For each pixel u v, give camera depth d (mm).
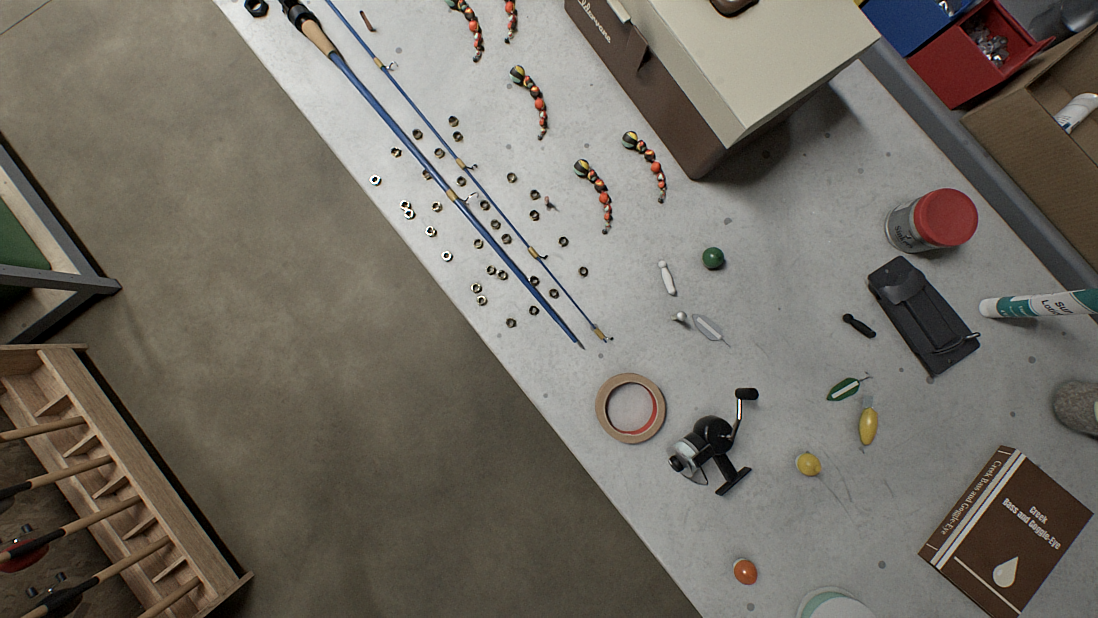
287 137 1379
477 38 620
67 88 1384
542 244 609
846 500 585
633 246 610
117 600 1169
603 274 606
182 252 1346
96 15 1405
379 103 623
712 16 462
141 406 1307
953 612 575
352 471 1298
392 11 634
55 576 996
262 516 1285
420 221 610
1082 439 595
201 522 1282
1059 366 603
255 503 1288
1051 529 565
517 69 605
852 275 610
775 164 622
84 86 1385
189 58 1396
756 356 599
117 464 1226
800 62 458
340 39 630
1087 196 564
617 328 601
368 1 635
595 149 621
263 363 1321
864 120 628
